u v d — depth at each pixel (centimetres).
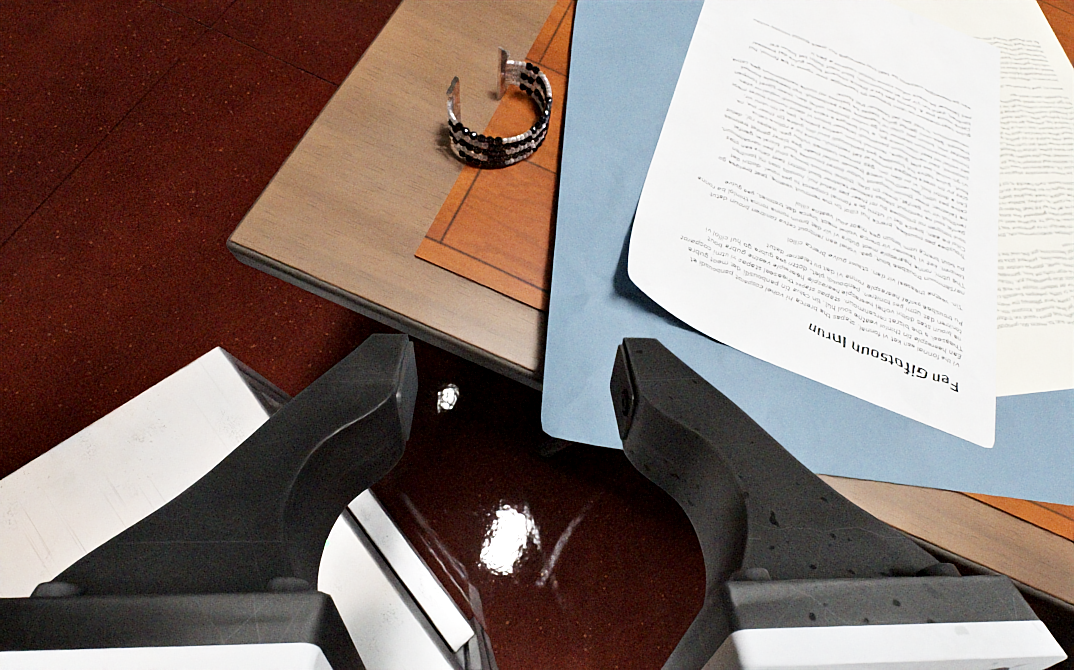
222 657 5.9
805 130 31.1
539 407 98.9
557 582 89.4
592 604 89.1
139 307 93.4
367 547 45.1
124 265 95.4
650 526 94.9
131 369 89.9
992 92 34.8
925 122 32.8
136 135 104.1
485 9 30.7
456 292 24.6
